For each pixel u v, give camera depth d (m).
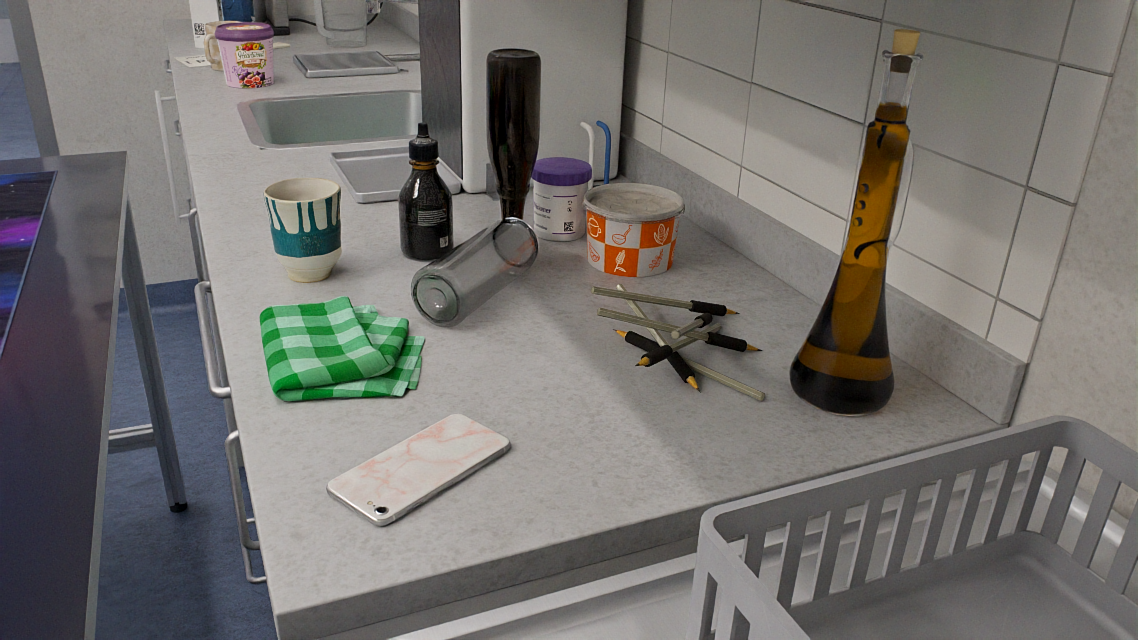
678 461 0.718
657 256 1.034
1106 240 0.679
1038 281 0.735
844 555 0.580
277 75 1.935
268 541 0.617
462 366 0.841
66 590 0.685
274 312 0.888
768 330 0.930
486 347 0.876
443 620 0.622
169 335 2.760
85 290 1.157
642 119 1.317
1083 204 0.693
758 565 0.472
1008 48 0.728
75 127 2.576
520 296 0.982
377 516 0.633
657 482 0.692
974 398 0.803
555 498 0.670
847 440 0.753
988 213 0.772
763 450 0.736
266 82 1.835
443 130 1.318
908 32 0.675
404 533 0.629
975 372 0.797
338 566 0.597
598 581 0.534
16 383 0.949
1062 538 0.601
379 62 2.019
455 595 0.610
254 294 0.964
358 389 0.781
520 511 0.656
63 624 0.655
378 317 0.908
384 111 1.823
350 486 0.662
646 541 0.663
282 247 0.968
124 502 2.042
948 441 0.760
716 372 0.830
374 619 0.590
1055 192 0.708
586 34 1.239
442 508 0.655
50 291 1.151
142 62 2.575
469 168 1.256
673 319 0.945
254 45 1.782
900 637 0.514
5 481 0.801
